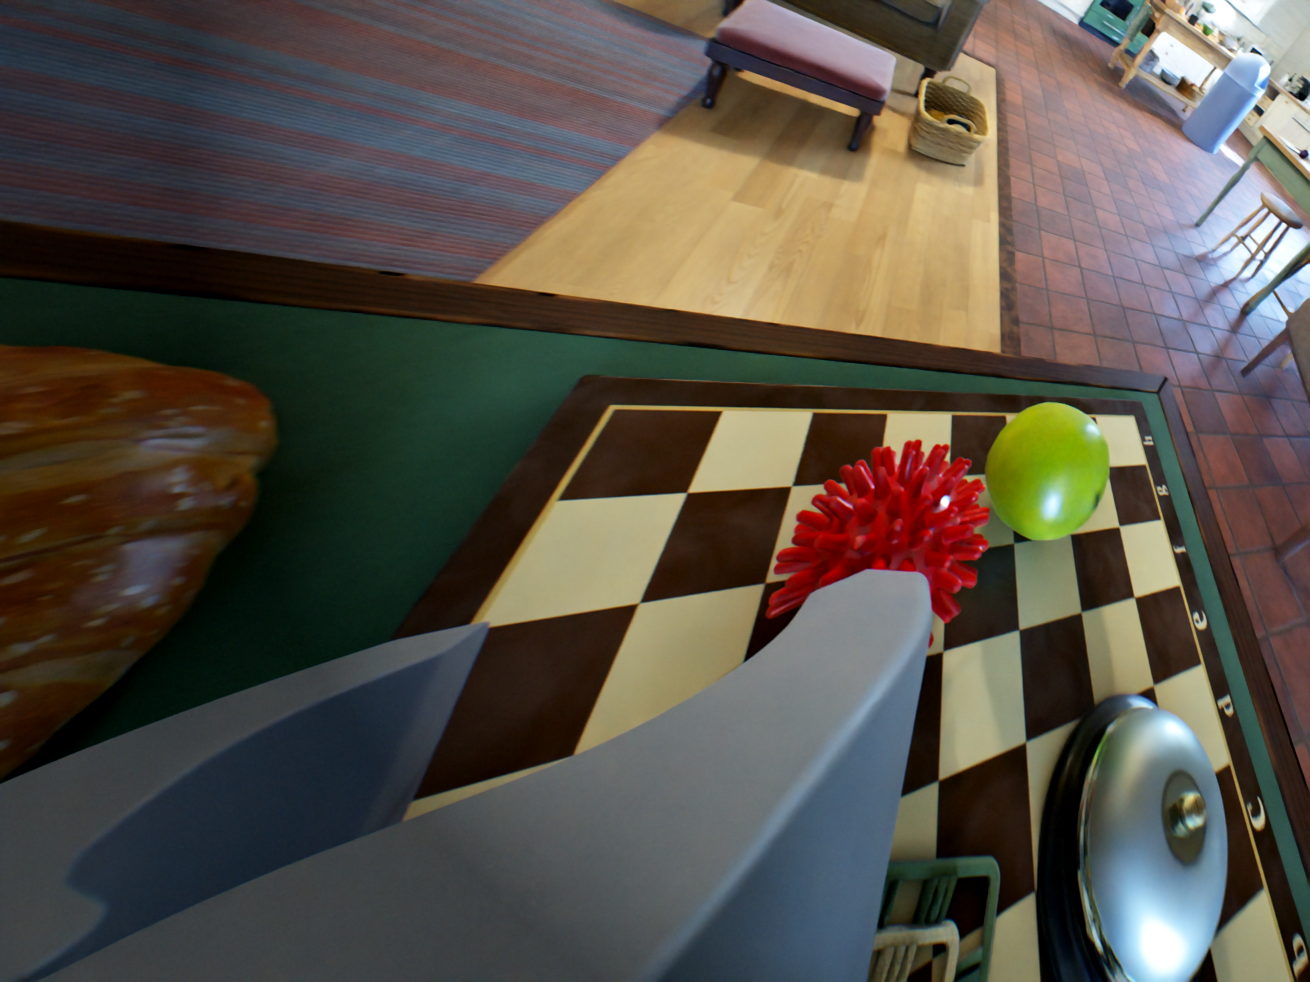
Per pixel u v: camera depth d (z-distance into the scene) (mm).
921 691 189
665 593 170
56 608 107
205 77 724
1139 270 1991
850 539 170
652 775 52
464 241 755
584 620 156
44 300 151
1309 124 5929
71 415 116
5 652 102
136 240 169
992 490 238
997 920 159
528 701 140
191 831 52
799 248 1110
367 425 168
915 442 204
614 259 865
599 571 166
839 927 60
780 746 57
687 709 61
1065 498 232
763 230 1091
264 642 131
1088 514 243
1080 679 223
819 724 60
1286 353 2209
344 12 914
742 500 201
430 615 141
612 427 195
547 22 1176
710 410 218
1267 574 1182
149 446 122
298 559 143
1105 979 157
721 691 64
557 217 863
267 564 140
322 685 66
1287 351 2231
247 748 56
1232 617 305
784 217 1152
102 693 112
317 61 826
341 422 166
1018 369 357
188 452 127
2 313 145
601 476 183
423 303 199
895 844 158
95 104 637
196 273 171
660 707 152
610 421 196
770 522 201
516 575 155
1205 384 1645
